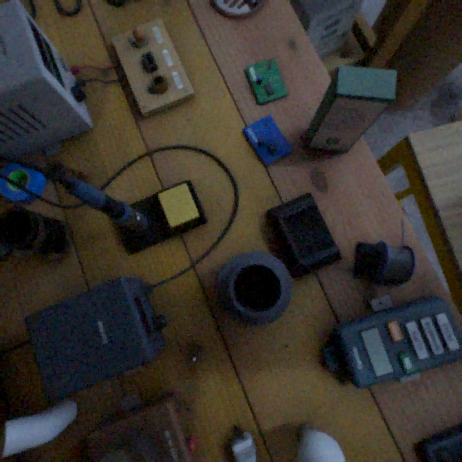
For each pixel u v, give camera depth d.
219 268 0.469
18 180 0.510
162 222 0.473
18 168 0.493
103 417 0.441
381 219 0.469
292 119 0.504
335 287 0.455
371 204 0.473
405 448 0.415
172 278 0.451
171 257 0.476
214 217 0.482
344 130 0.421
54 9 0.564
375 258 0.417
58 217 0.496
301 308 0.452
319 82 0.513
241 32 0.536
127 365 0.370
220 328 0.454
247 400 0.442
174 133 0.510
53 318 0.384
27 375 0.456
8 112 0.415
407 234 0.463
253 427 0.429
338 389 0.431
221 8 0.536
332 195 0.479
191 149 0.504
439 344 0.399
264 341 0.447
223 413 0.434
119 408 0.442
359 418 0.423
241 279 0.464
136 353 0.372
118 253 0.481
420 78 1.209
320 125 0.419
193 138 0.507
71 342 0.378
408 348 0.404
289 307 0.454
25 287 0.479
